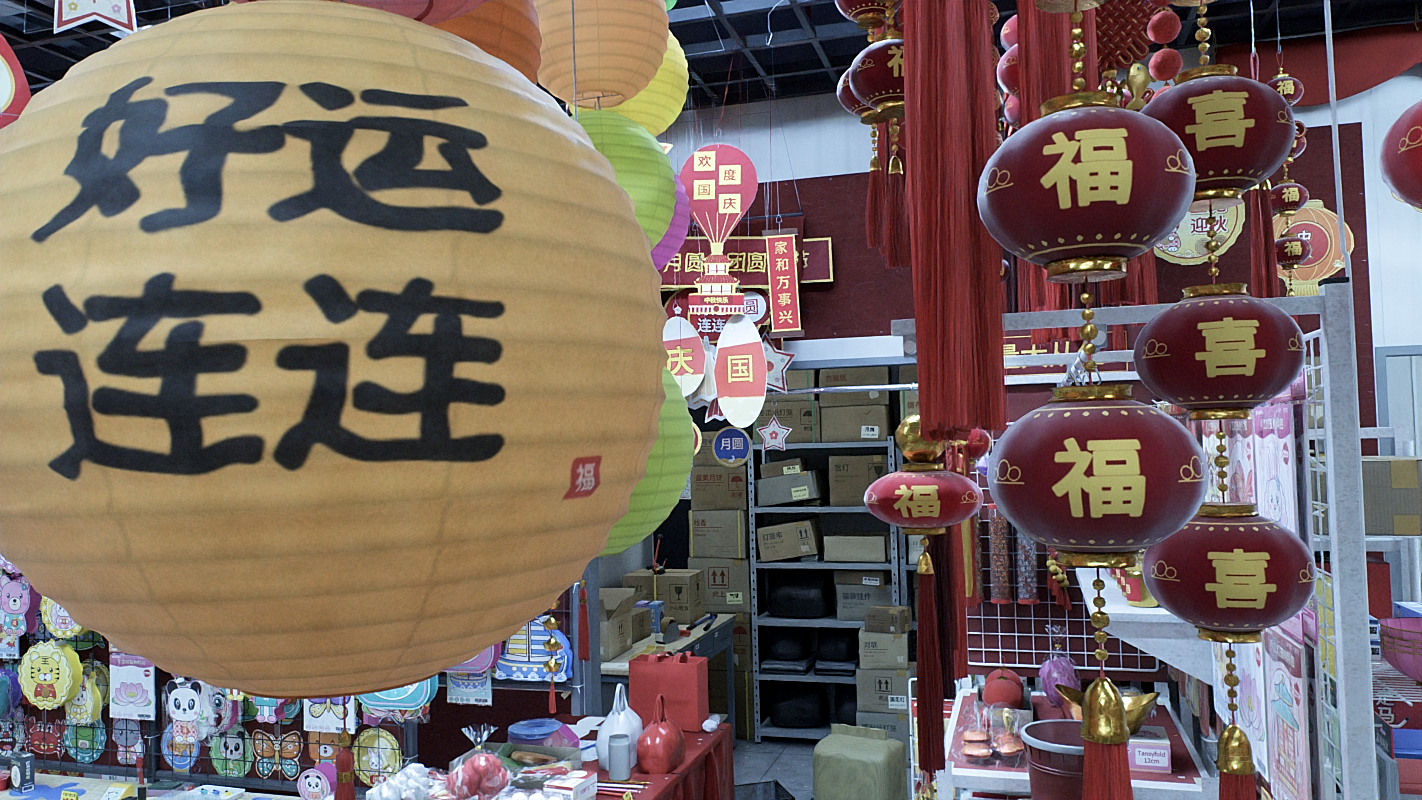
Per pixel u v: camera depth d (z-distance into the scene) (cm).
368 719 324.8
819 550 637.7
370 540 48.9
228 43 51.3
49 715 373.6
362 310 46.8
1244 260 382.2
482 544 52.5
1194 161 100.5
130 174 46.3
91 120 48.7
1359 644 138.8
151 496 46.5
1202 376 99.1
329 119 49.0
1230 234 383.7
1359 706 138.6
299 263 46.2
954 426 109.3
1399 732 259.7
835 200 428.1
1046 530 75.1
